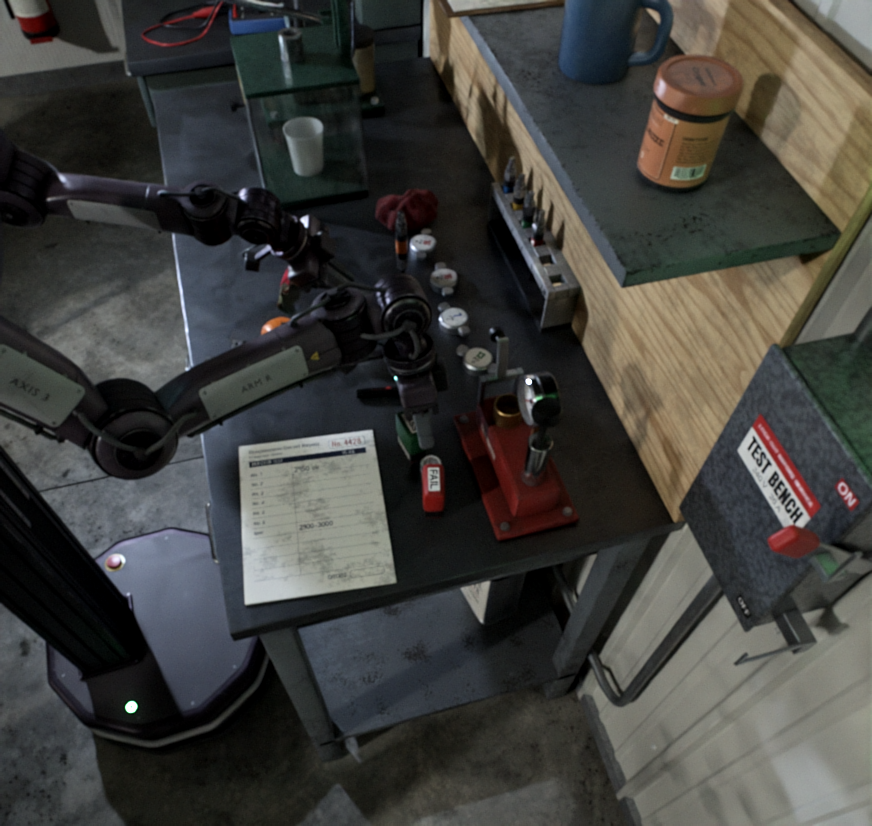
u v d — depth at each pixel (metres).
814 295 0.727
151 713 1.584
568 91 0.774
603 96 0.770
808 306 0.740
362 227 1.453
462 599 1.823
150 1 1.926
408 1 1.818
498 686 1.709
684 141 0.640
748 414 0.722
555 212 1.271
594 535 1.092
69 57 3.224
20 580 1.263
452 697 1.693
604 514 1.111
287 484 1.127
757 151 0.723
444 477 1.142
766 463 0.711
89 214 1.096
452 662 1.737
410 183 1.529
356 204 1.490
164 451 0.811
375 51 1.907
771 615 0.796
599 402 1.226
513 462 1.073
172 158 1.563
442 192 1.515
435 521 1.100
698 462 0.996
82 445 0.773
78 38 3.172
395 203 1.442
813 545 0.590
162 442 0.786
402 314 0.871
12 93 3.275
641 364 1.091
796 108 0.679
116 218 1.101
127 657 1.624
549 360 1.274
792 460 0.672
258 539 1.076
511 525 1.082
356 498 1.116
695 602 1.097
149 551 1.791
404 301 0.867
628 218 0.665
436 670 1.726
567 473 1.150
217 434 1.179
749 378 0.844
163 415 0.795
